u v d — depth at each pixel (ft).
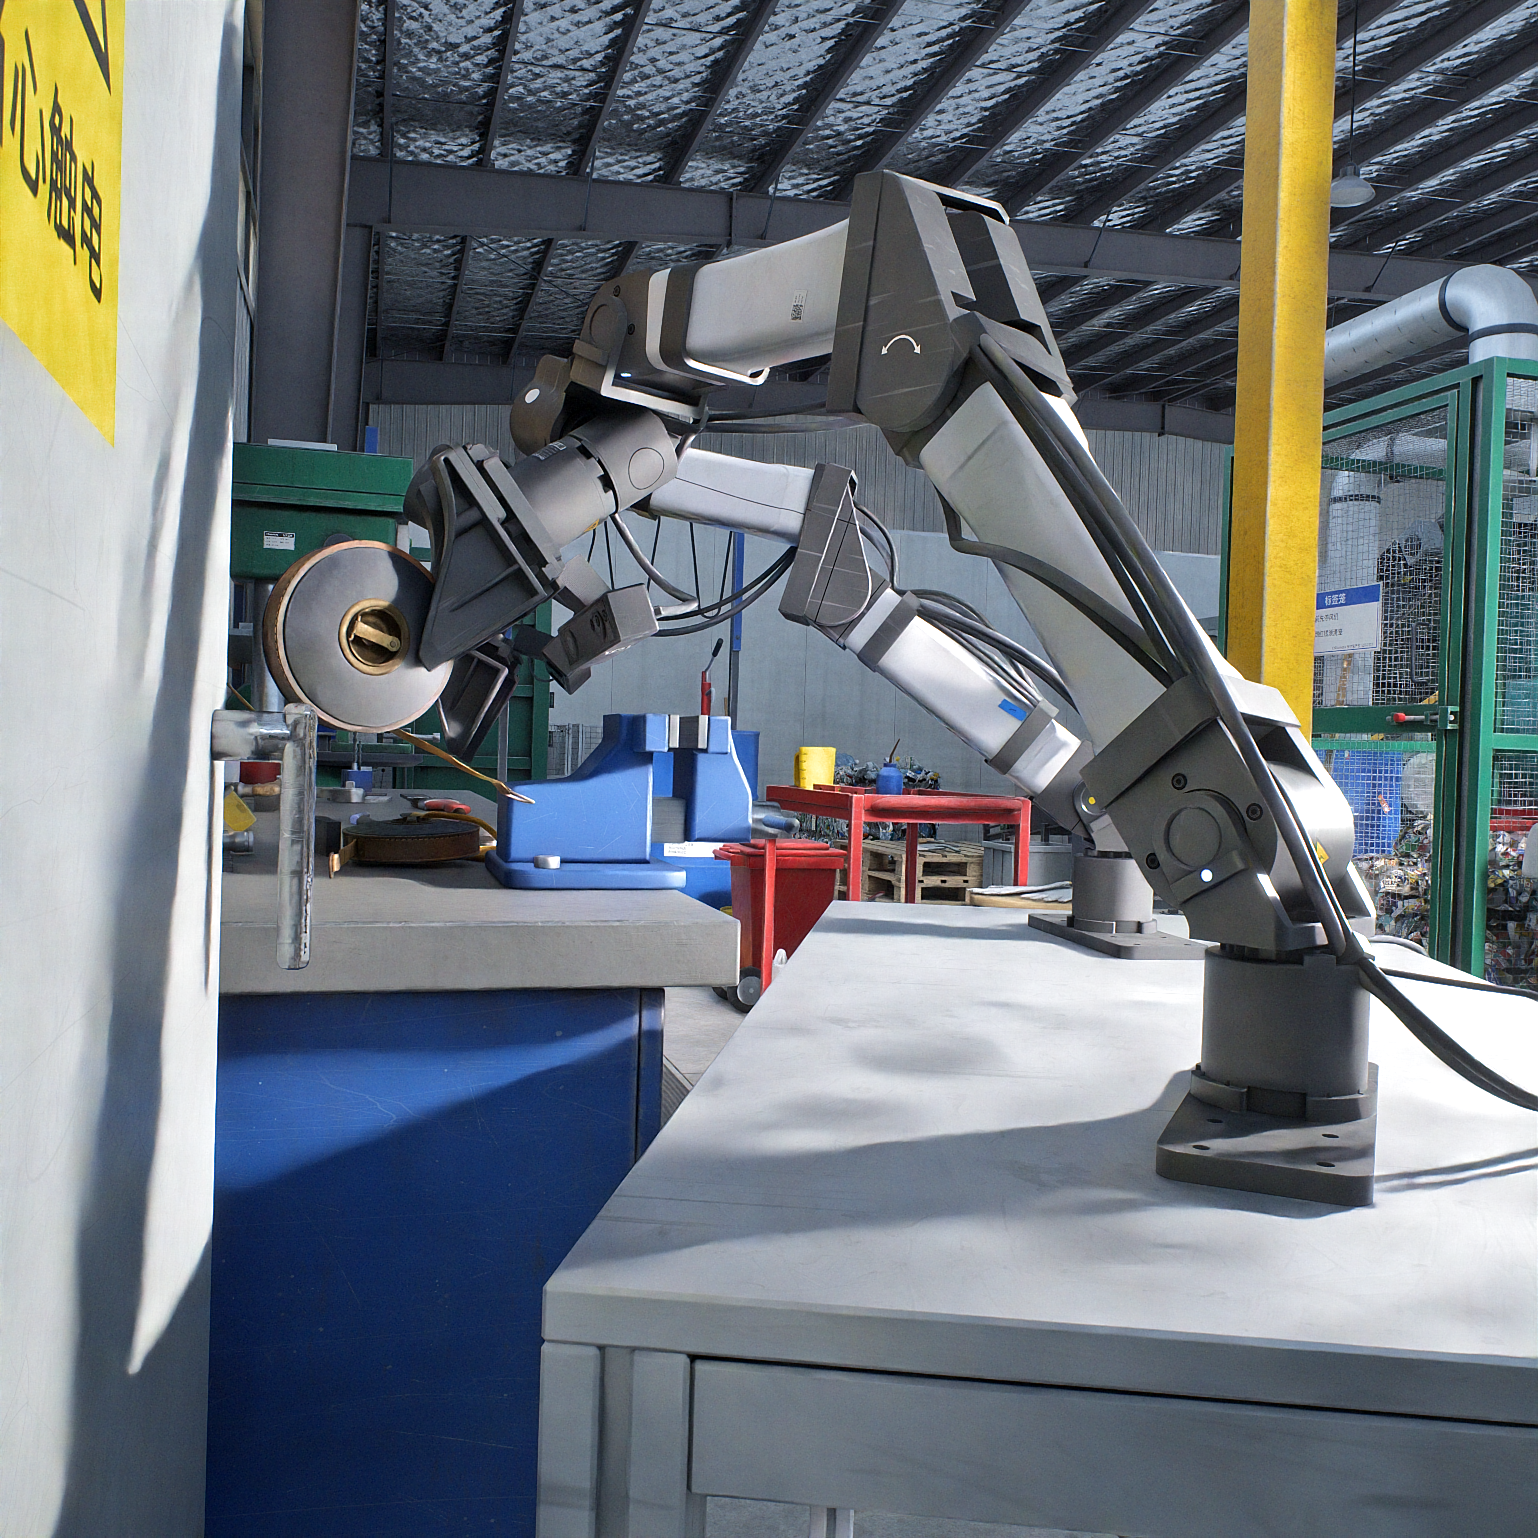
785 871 16.608
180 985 1.665
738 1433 1.194
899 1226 1.383
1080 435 2.134
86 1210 1.112
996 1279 1.250
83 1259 1.105
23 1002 0.883
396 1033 2.603
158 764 1.437
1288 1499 1.141
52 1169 0.982
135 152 1.204
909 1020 2.463
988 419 2.061
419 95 53.243
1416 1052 2.321
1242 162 60.799
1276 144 7.336
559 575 2.726
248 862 3.621
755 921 16.563
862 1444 1.182
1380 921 14.274
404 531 10.477
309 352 27.076
